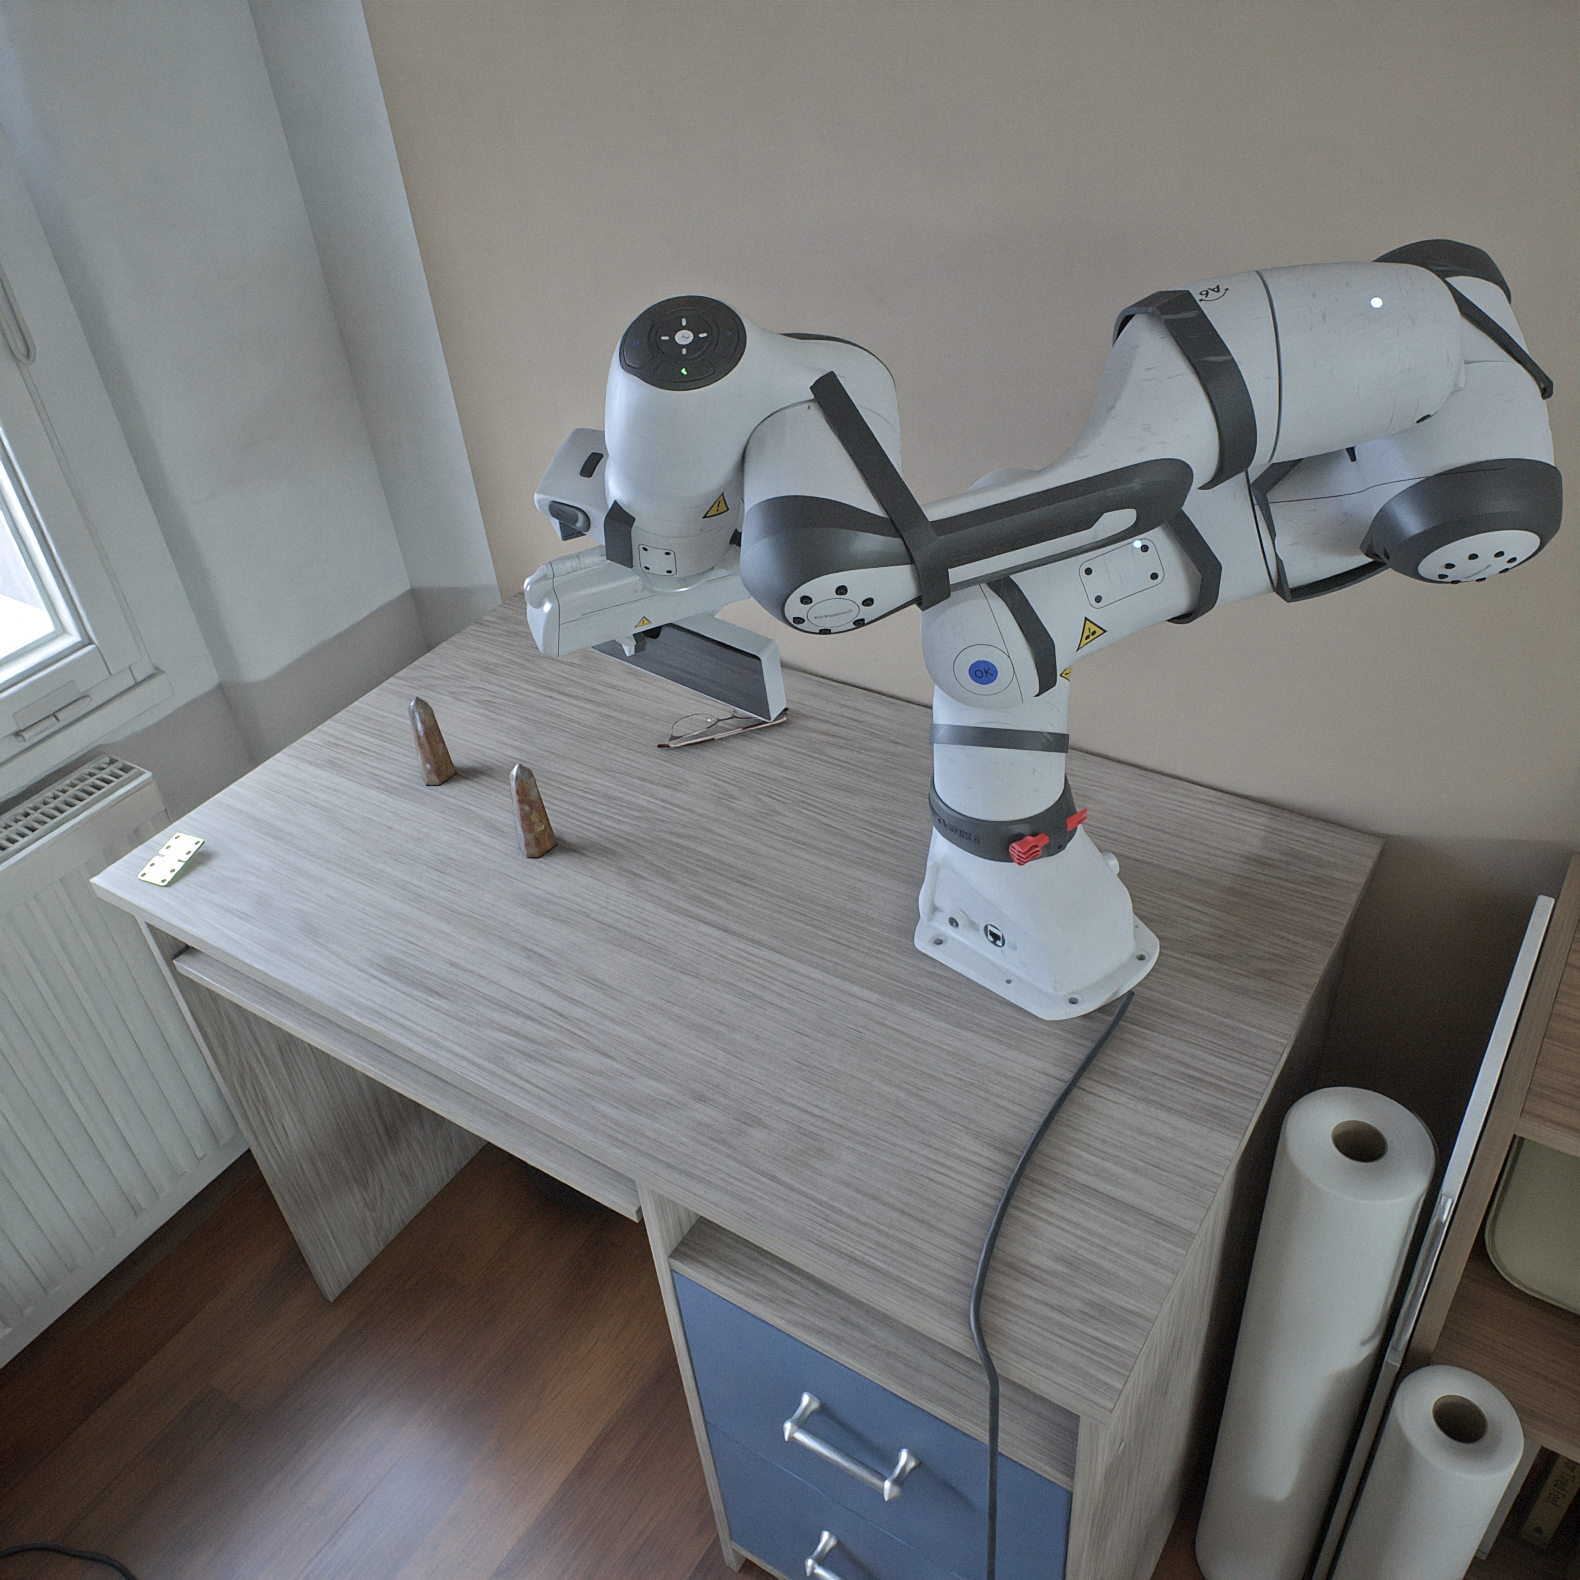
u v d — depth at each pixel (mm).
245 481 1709
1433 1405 1133
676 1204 1173
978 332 1266
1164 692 1370
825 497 771
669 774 1469
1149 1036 1130
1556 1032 1050
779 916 1279
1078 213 1155
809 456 784
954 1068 1119
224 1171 2051
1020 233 1192
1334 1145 1086
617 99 1342
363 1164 1836
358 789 1491
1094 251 1165
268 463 1729
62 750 1655
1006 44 1112
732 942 1256
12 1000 1588
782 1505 1357
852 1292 985
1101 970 1170
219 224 1585
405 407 1773
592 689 1615
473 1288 1861
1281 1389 1224
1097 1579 1138
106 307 1524
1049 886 1150
